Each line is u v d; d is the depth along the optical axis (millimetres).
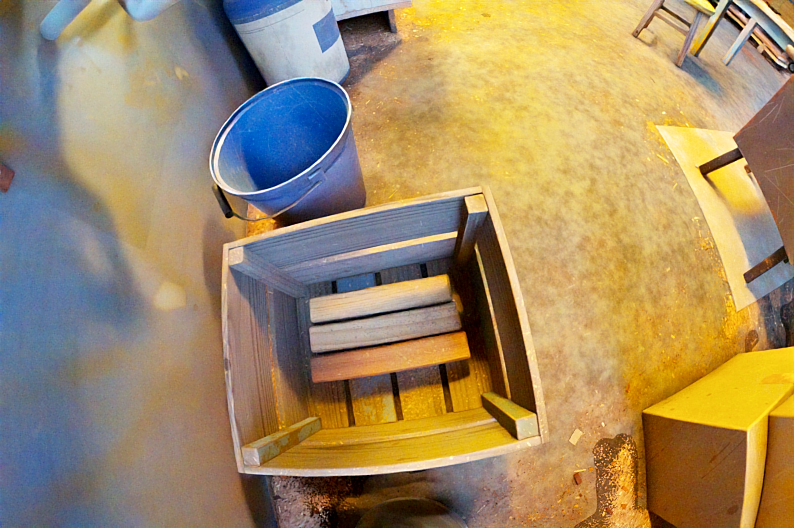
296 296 539
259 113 454
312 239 375
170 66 357
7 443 78
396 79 708
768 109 230
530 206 555
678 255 477
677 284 461
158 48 316
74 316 195
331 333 478
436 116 649
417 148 627
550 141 593
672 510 268
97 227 239
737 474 158
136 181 308
